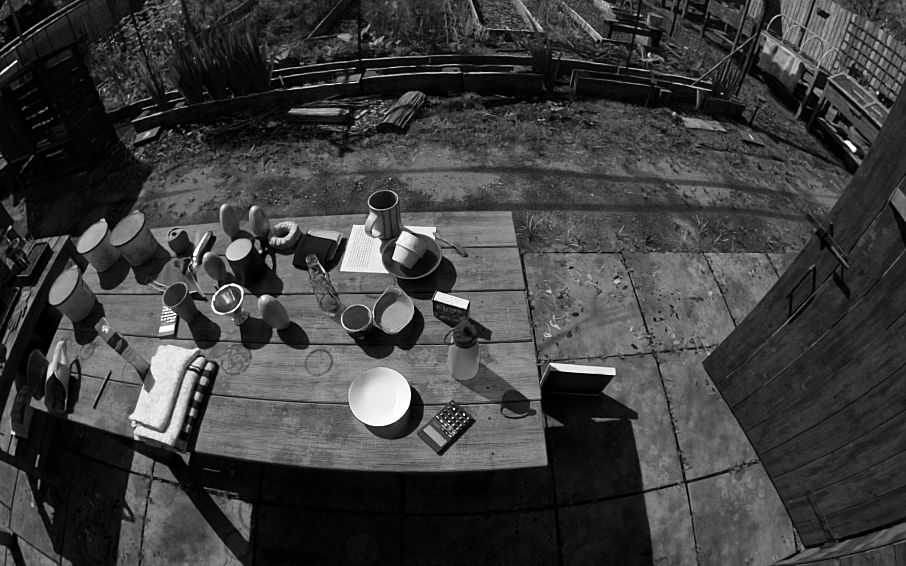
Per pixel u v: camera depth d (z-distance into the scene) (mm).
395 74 3203
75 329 928
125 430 753
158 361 835
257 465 1432
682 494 1333
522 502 1374
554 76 3315
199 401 809
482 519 1336
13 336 1050
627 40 4694
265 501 1330
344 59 3629
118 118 3502
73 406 766
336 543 1259
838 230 870
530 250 2174
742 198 2534
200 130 3141
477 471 767
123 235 1023
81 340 904
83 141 2679
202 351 913
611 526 1285
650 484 1379
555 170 2634
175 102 3327
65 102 2317
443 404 855
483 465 764
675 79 3537
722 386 1572
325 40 4060
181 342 926
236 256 981
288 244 1113
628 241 2226
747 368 1401
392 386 866
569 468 1451
